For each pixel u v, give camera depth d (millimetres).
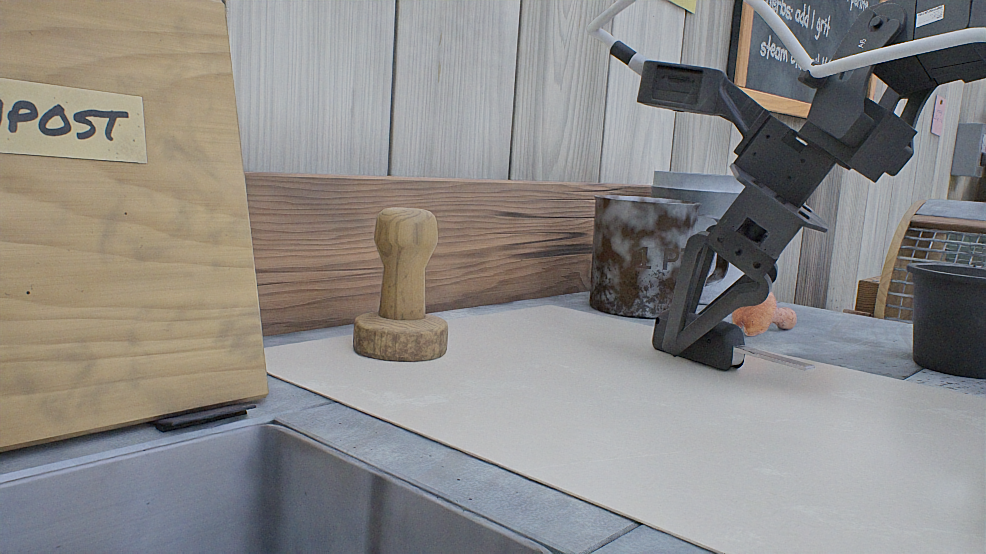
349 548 321
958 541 277
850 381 484
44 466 293
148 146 342
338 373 428
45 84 314
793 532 275
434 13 626
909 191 1638
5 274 298
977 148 1819
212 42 369
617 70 819
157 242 341
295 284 519
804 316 706
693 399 424
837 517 289
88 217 322
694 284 480
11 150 303
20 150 305
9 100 304
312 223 522
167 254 344
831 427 392
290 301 518
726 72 991
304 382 408
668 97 484
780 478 322
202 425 343
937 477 335
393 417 364
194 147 358
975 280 500
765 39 1031
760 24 1014
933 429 400
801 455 350
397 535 301
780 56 1071
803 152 466
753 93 1013
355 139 587
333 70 564
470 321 582
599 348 525
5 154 302
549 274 718
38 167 310
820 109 451
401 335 455
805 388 461
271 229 500
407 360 459
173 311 344
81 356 315
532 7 709
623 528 273
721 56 976
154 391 334
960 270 567
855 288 1478
